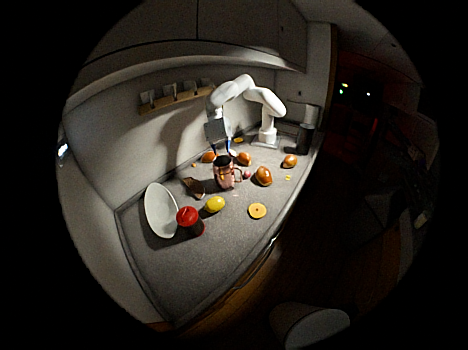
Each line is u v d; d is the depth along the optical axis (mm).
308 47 802
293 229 1298
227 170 546
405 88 796
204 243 398
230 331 416
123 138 394
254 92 612
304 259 1000
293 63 710
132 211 461
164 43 170
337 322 153
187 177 654
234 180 614
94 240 138
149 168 558
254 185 634
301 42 690
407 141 762
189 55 238
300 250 1087
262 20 338
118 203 427
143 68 257
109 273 107
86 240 101
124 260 228
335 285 684
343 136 3329
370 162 1390
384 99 1841
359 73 2124
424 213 192
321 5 308
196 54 250
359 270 513
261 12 305
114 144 362
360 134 2383
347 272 645
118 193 423
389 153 881
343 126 3292
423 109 431
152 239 374
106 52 73
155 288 218
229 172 557
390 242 374
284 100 1272
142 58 152
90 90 133
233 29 283
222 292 248
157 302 169
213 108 518
